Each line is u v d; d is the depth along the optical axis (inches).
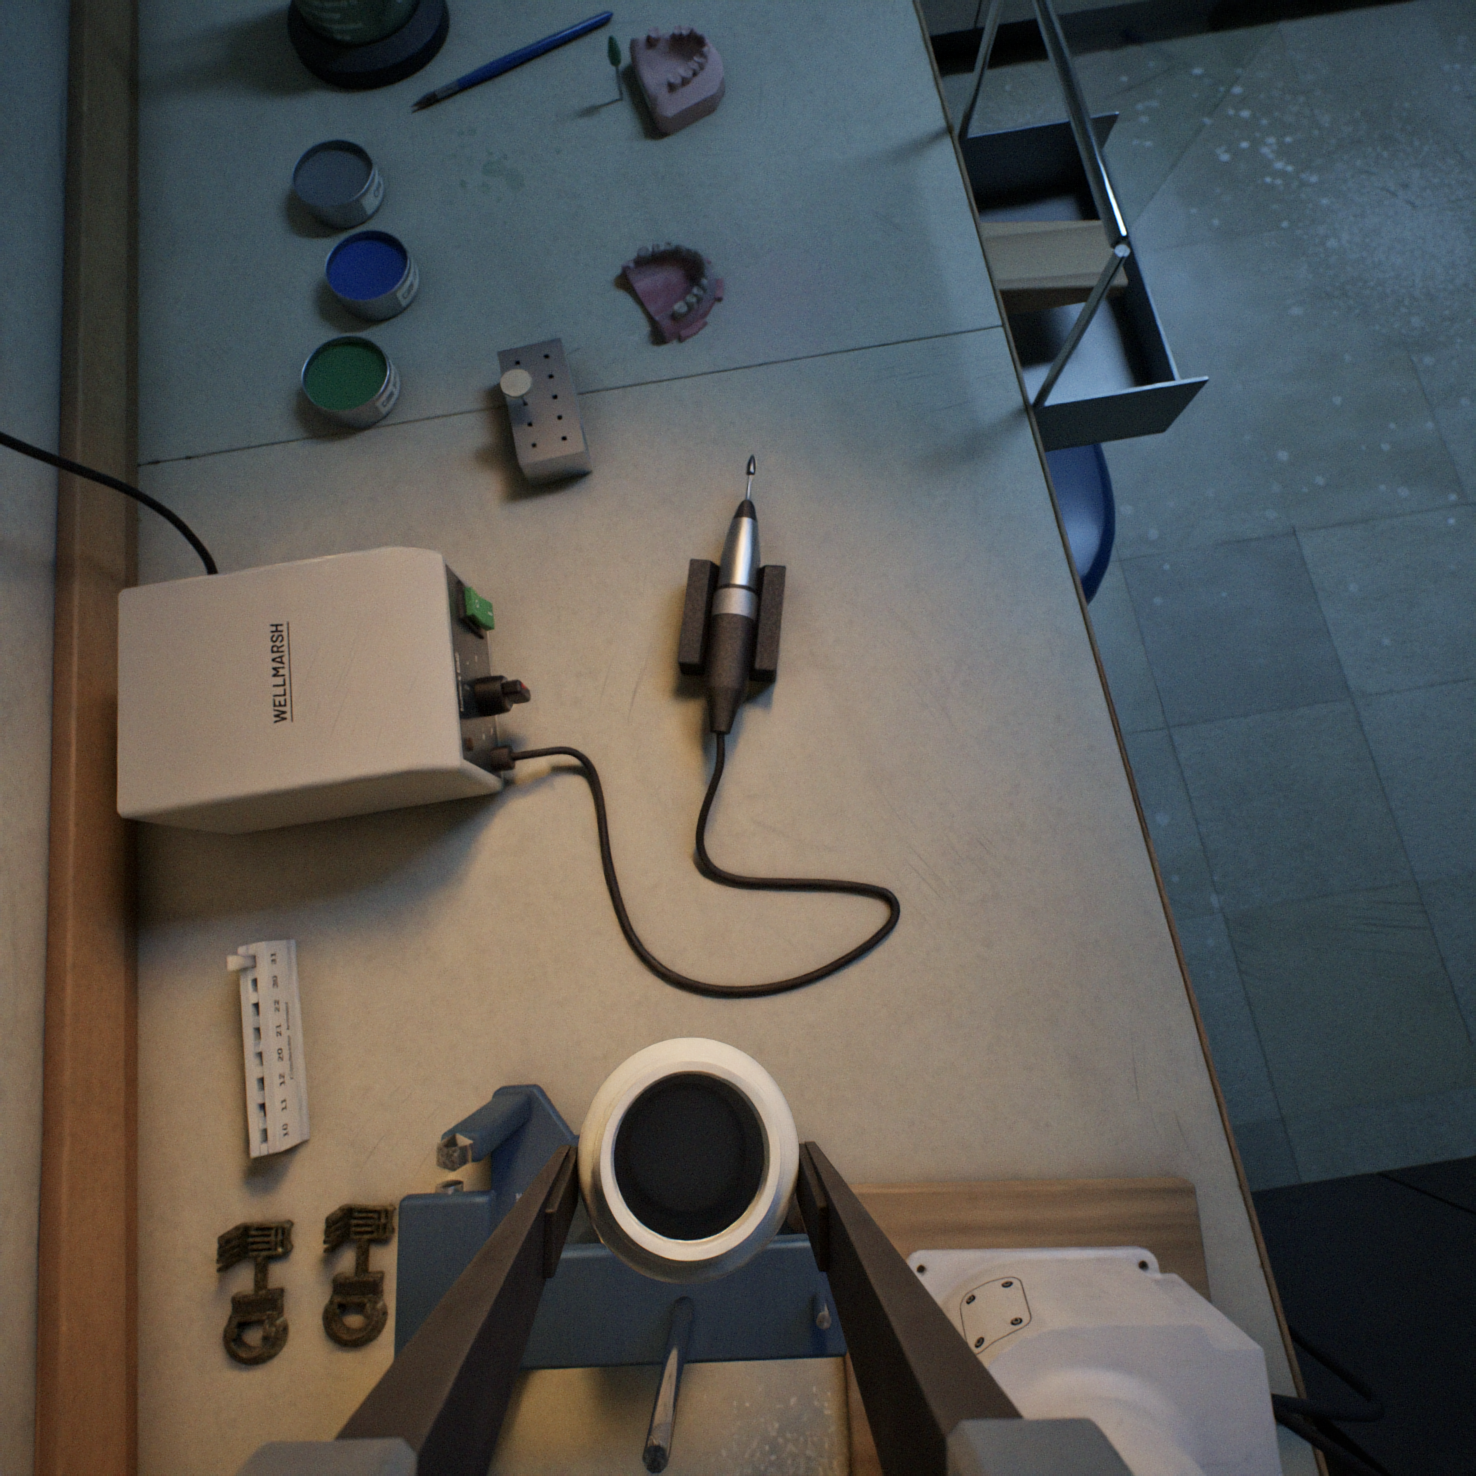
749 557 19.23
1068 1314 14.12
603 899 18.96
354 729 16.17
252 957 17.93
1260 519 53.96
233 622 16.77
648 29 23.16
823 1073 17.97
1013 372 21.59
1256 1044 46.95
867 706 19.75
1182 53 62.49
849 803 19.25
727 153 23.47
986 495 20.85
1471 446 54.57
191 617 16.82
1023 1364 13.64
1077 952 18.33
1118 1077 17.74
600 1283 12.98
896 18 24.33
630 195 23.27
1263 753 50.58
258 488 21.64
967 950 18.43
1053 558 20.41
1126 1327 13.71
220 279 23.14
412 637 16.70
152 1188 17.94
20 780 17.34
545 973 18.65
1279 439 55.17
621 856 19.17
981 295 22.14
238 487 21.66
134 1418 16.85
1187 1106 17.56
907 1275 4.56
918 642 20.06
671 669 20.13
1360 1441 23.73
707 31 24.47
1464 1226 34.81
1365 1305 30.31
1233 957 48.03
